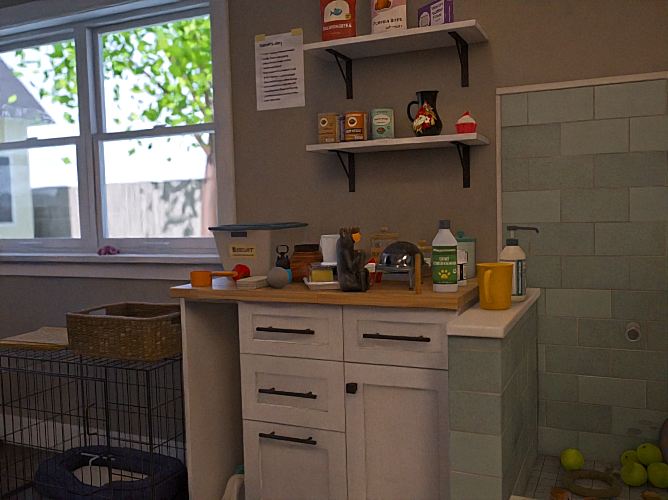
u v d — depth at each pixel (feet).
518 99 6.793
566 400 6.806
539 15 6.677
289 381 6.301
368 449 5.996
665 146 6.250
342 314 5.993
